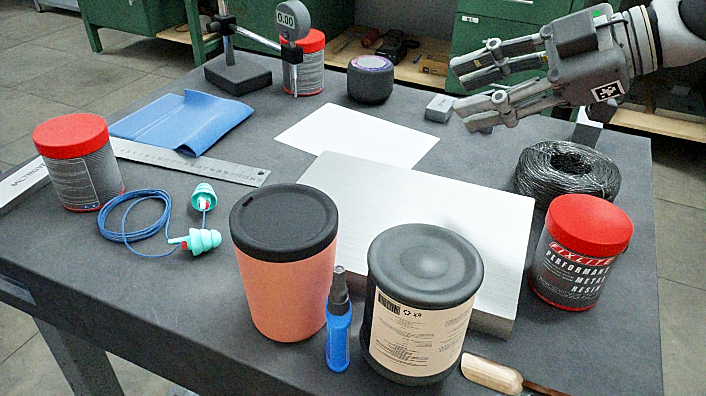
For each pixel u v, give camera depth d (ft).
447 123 2.675
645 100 7.582
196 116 2.609
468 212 1.915
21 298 1.916
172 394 3.574
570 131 2.648
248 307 1.638
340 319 1.351
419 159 2.380
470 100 1.729
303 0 8.156
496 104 1.681
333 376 1.447
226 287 1.703
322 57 2.815
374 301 1.247
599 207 1.611
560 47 1.553
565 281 1.599
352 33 9.647
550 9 6.676
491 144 2.516
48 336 2.423
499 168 2.344
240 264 1.355
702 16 1.429
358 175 2.088
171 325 1.572
